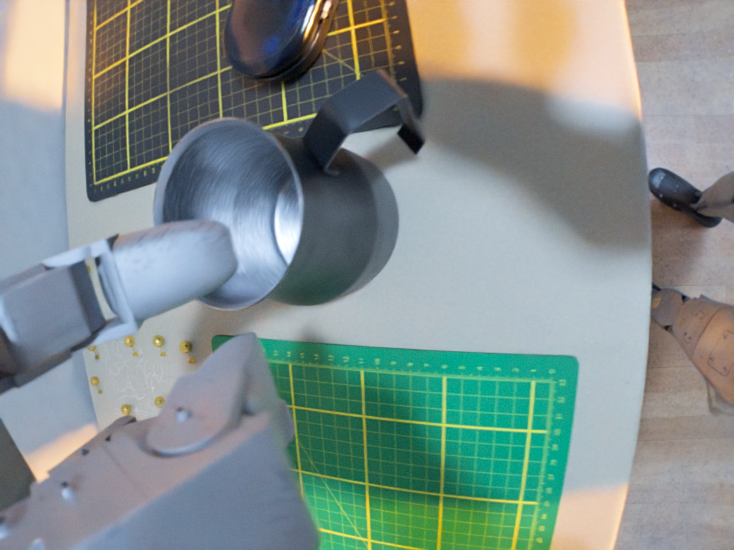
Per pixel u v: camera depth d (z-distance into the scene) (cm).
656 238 85.1
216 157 18.5
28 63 31.6
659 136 81.4
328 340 27.2
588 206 20.7
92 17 31.8
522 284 22.6
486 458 24.1
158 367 33.4
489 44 21.3
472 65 21.8
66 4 34.4
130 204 32.3
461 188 23.1
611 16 18.5
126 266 10.3
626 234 20.2
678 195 78.4
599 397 21.7
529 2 20.0
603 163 20.1
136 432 11.8
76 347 10.4
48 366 9.2
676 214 82.5
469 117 22.3
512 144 21.7
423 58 22.7
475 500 24.7
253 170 23.2
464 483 24.8
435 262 24.1
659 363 87.9
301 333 27.9
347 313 26.5
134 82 30.3
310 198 15.2
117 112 31.4
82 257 10.1
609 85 19.3
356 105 14.9
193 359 31.5
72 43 33.7
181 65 28.3
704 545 86.5
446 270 24.0
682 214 81.9
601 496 22.1
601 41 19.0
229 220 23.3
